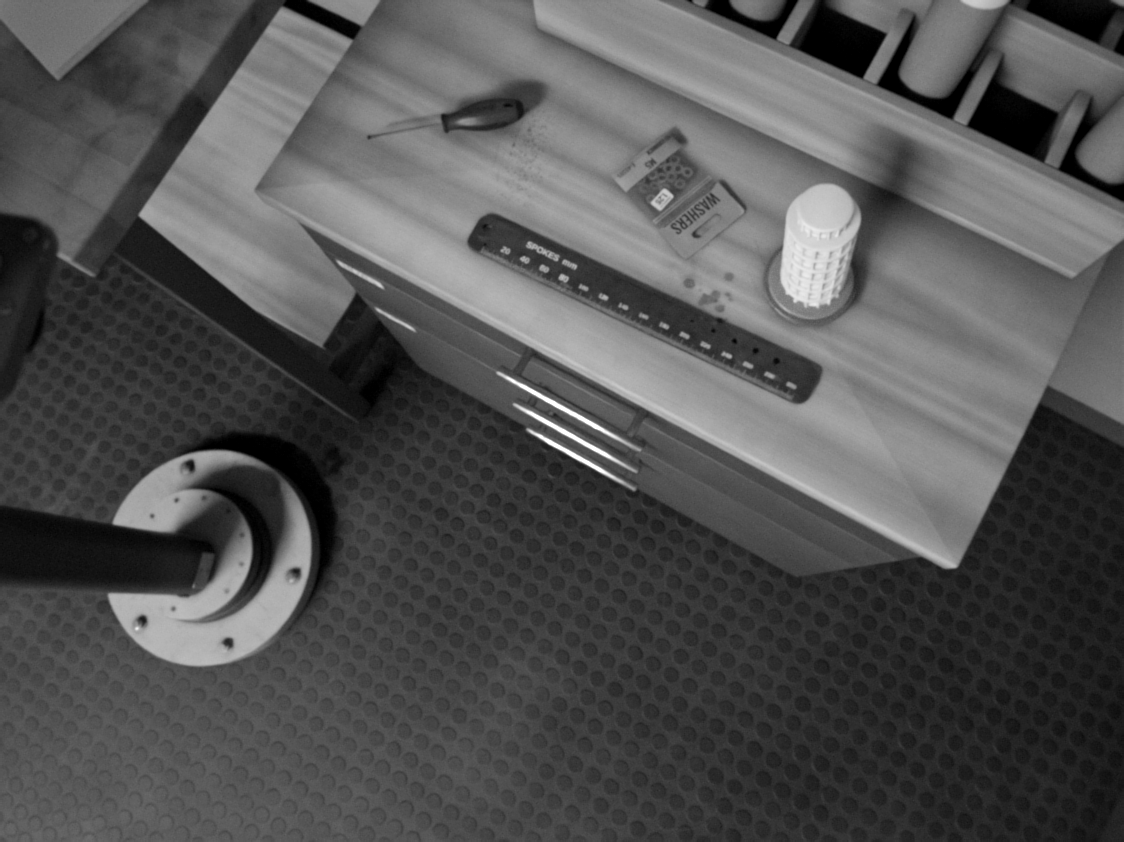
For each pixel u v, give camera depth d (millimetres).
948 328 796
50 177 769
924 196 803
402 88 892
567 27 862
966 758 1434
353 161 880
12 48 801
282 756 1527
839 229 684
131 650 1586
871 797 1435
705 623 1512
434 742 1510
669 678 1499
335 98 896
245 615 1534
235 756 1533
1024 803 1411
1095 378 1361
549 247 840
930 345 794
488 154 869
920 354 794
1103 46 712
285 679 1553
